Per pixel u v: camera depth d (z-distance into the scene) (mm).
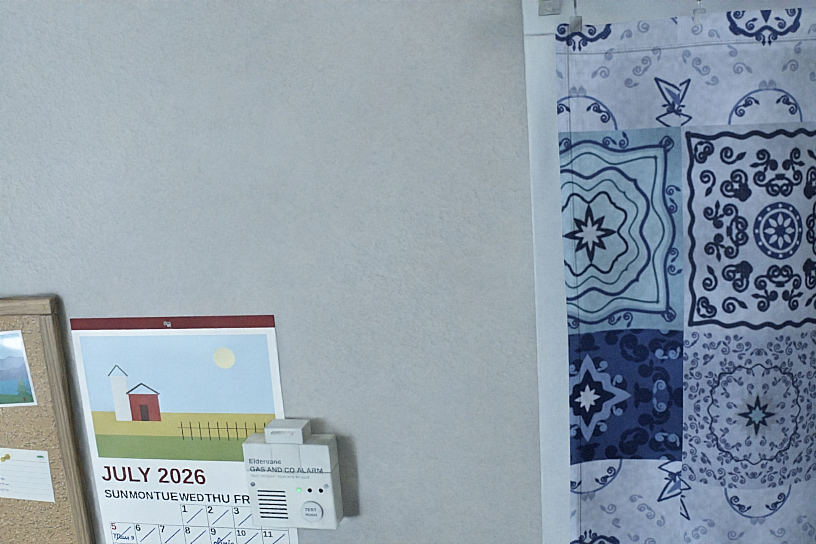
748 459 854
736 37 785
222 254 1008
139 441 1079
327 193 970
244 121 970
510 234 943
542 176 904
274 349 1019
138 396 1066
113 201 1020
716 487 873
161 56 972
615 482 925
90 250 1039
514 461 996
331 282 991
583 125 847
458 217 950
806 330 835
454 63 916
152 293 1035
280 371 1025
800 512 871
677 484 902
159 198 1008
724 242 829
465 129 928
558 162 898
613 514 932
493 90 915
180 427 1064
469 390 988
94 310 1055
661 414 899
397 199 958
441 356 986
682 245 856
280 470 1013
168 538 1102
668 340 881
